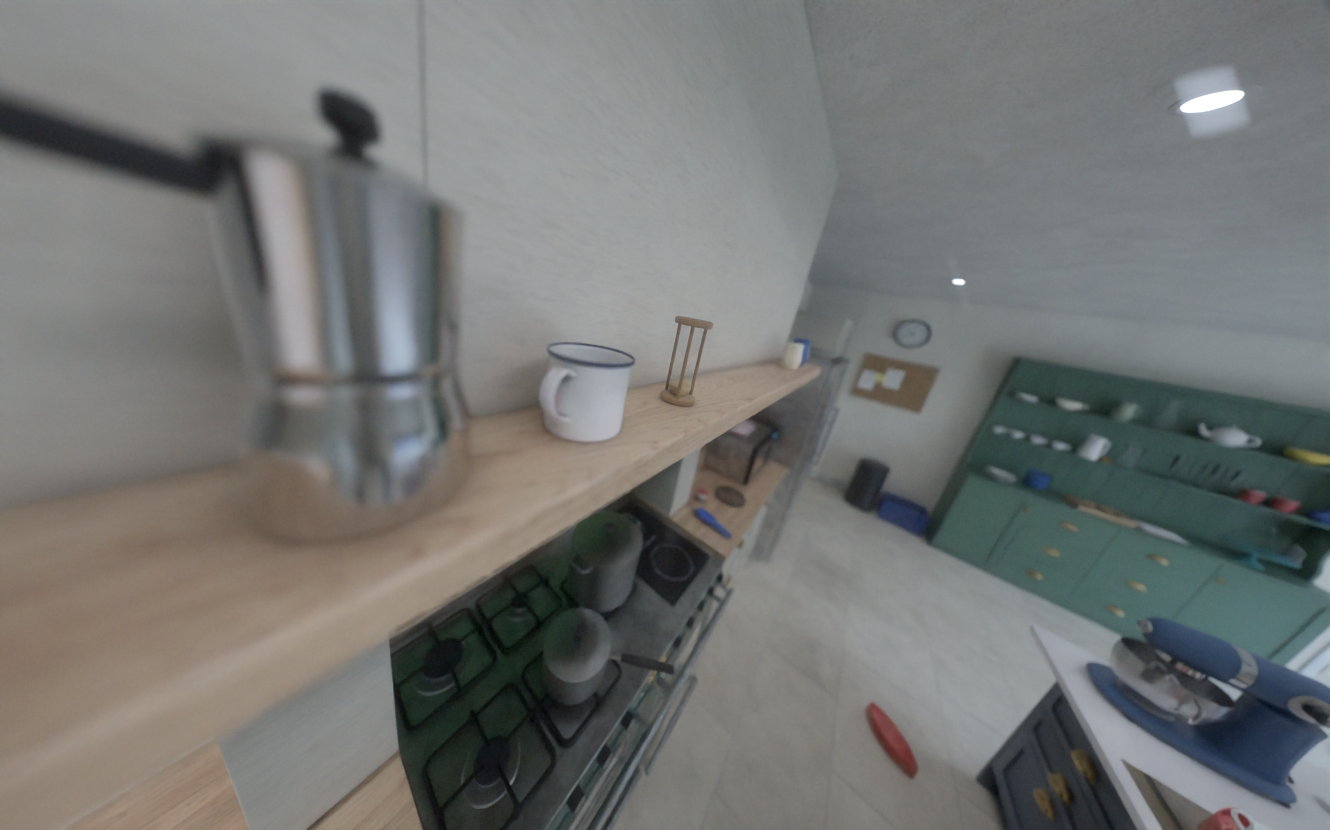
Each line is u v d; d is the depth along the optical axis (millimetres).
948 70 614
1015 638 2272
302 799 525
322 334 122
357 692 543
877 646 2019
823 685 1737
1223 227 973
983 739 1628
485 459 231
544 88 254
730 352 784
